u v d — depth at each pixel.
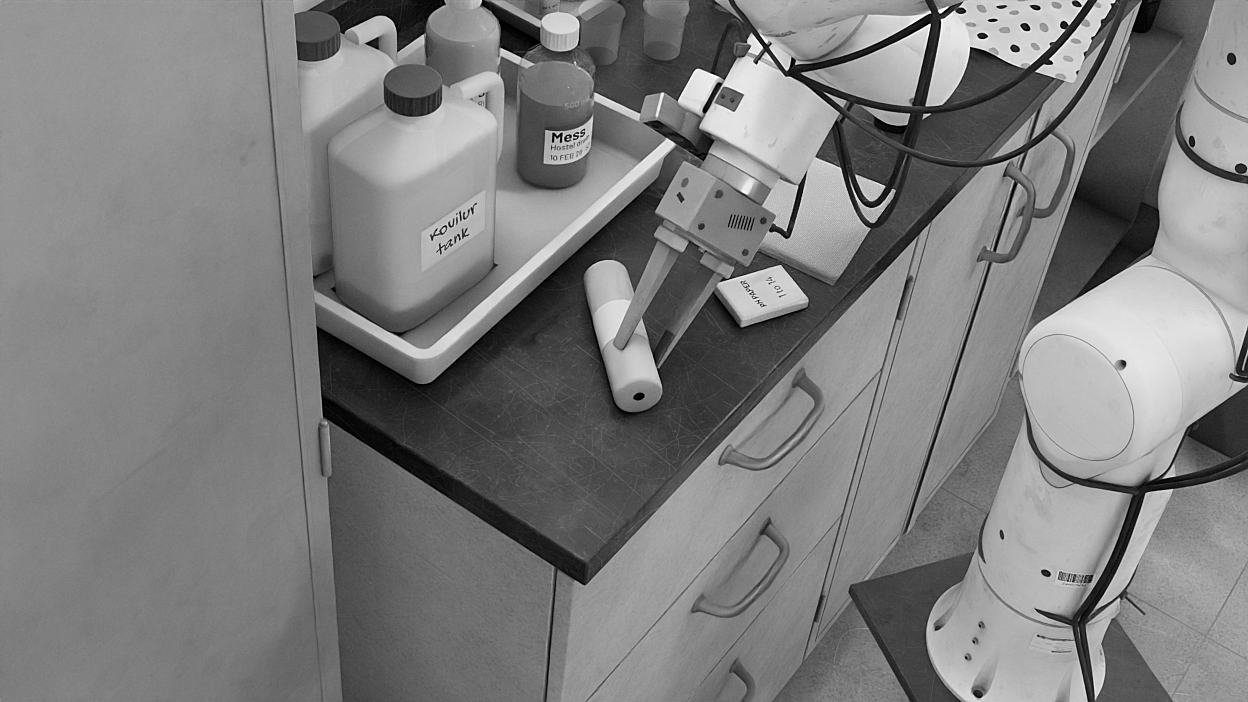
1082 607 1.285
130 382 1.018
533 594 1.335
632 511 1.301
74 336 0.954
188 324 1.039
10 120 0.835
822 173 1.620
